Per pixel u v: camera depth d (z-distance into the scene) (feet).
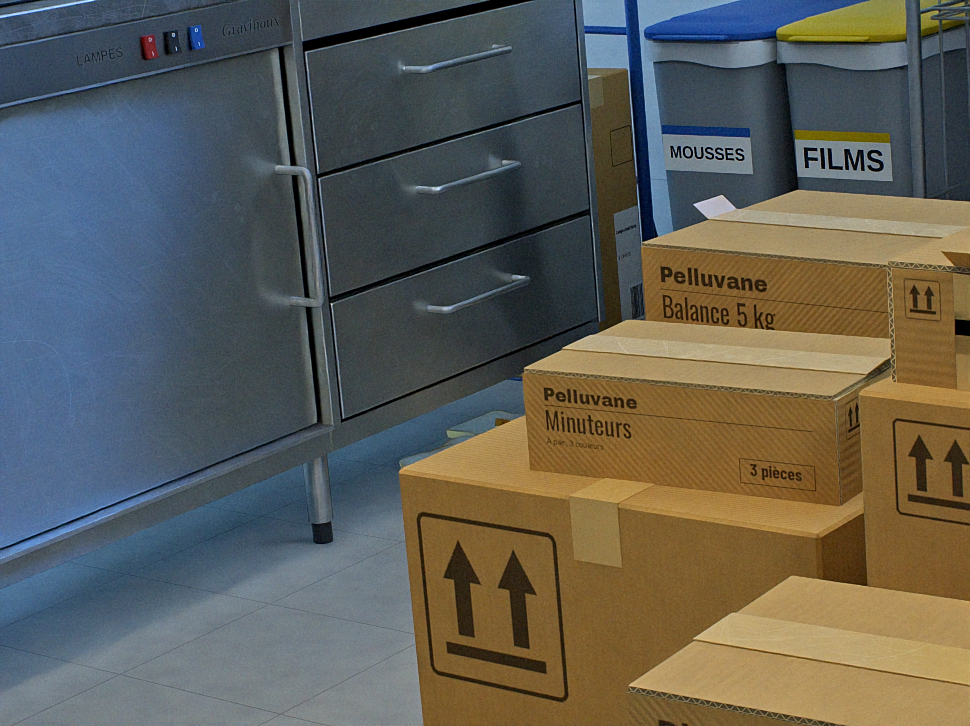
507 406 14.656
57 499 10.871
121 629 11.436
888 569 5.476
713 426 6.376
